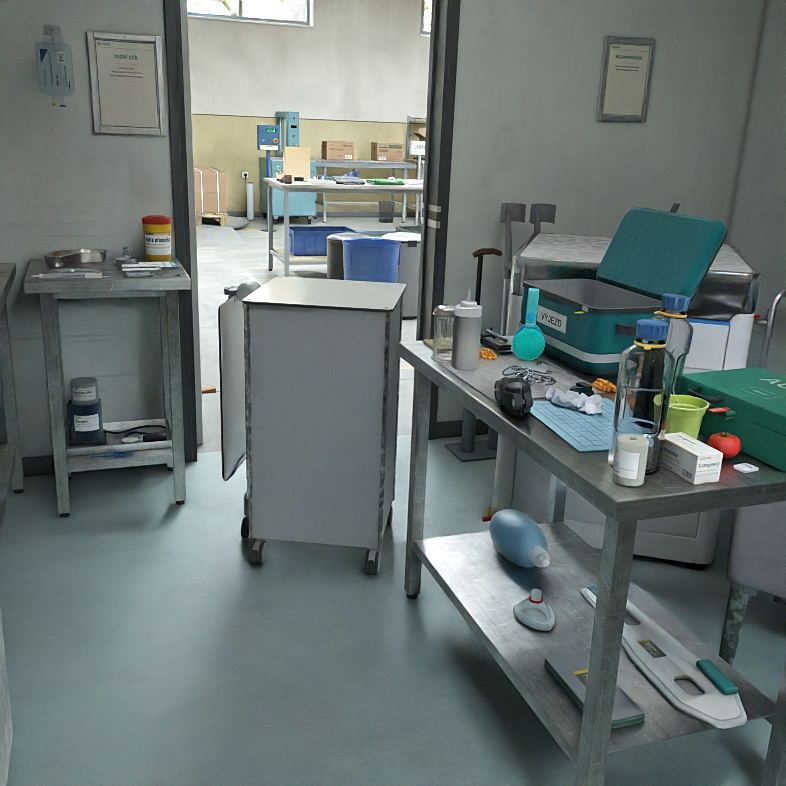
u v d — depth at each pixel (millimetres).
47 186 3085
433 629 2446
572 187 3785
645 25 3672
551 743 2017
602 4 3580
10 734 1873
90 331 3281
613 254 2441
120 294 2875
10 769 1883
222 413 2655
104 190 3150
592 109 3706
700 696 1867
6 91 2957
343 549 2880
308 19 11938
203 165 11970
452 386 2048
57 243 3151
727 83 3890
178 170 3203
